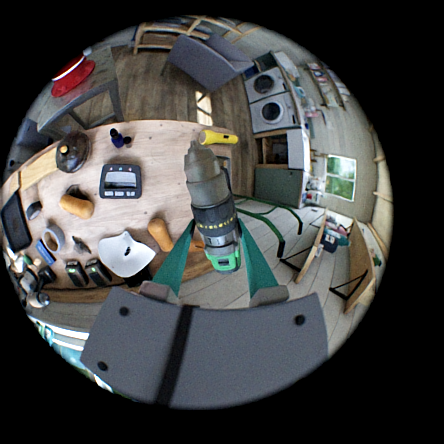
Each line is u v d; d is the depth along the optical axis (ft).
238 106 4.325
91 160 0.771
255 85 3.364
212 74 1.890
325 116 1.906
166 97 2.937
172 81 2.701
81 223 0.861
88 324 0.535
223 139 1.211
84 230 0.893
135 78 2.033
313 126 2.906
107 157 0.849
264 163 5.494
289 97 2.387
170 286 0.239
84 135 0.546
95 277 0.899
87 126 1.741
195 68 1.801
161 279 0.258
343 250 1.110
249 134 5.128
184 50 1.069
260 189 5.715
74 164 0.572
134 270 1.017
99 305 0.868
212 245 0.485
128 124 0.834
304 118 2.677
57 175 0.585
